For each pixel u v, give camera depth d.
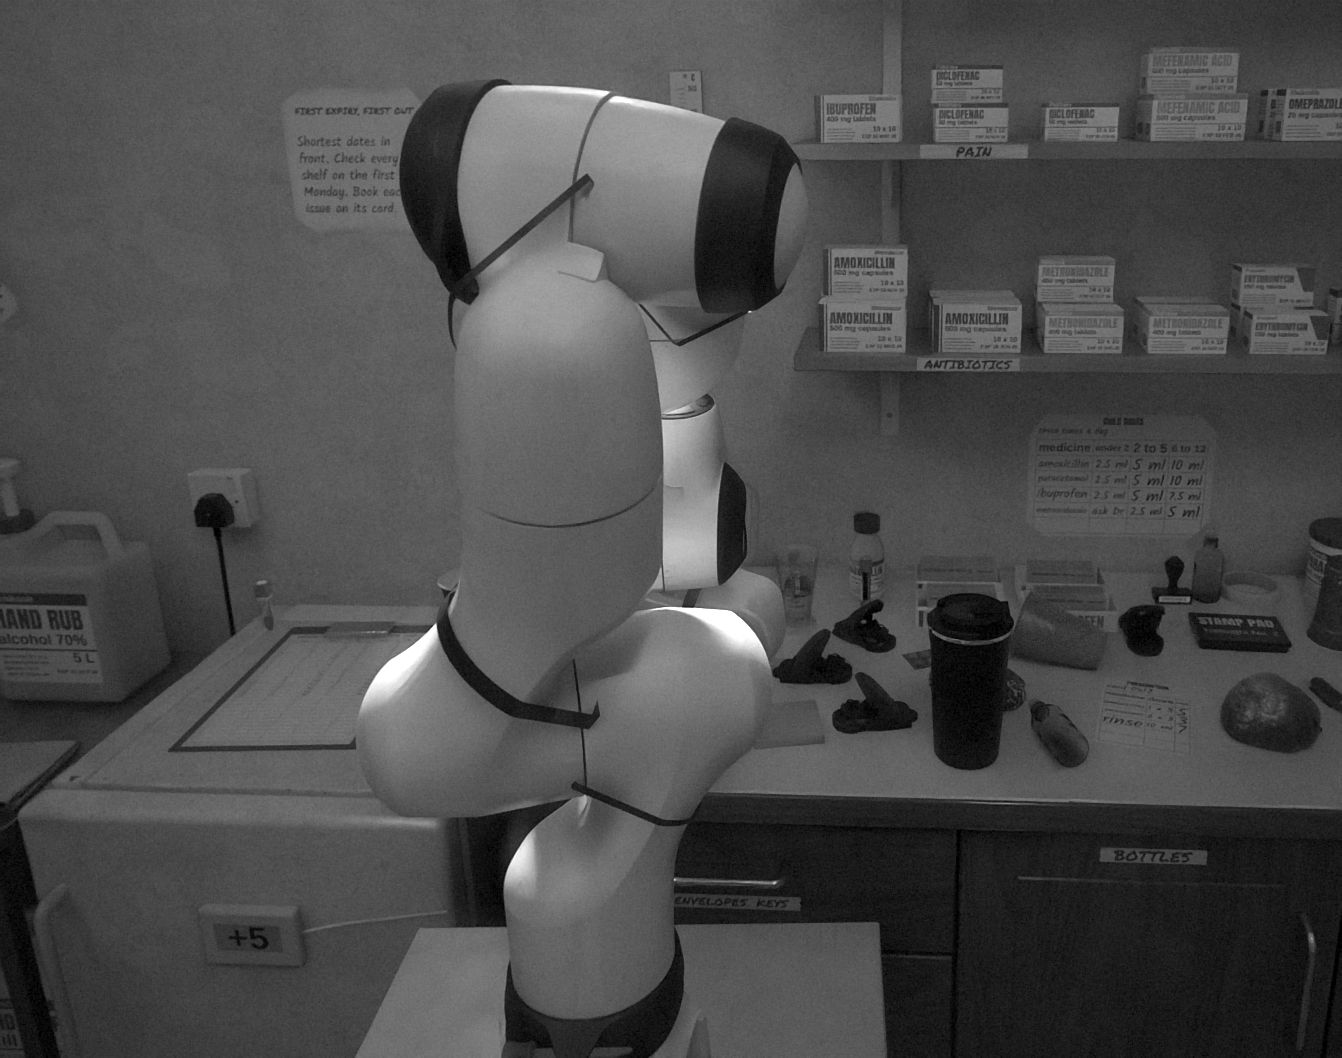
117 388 1.665
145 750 1.309
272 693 1.426
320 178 1.559
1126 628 1.423
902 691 1.310
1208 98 1.294
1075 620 1.352
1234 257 1.519
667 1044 0.737
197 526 1.654
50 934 1.195
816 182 1.523
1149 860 1.128
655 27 1.479
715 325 0.718
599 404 0.533
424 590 1.729
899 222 1.518
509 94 0.572
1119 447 1.601
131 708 1.589
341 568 1.727
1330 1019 1.171
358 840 1.182
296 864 1.195
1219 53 1.340
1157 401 1.580
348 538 1.712
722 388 1.611
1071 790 1.119
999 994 1.185
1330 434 1.579
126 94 1.543
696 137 0.558
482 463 0.544
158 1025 1.268
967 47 1.463
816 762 1.170
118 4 1.510
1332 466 1.592
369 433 1.662
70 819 1.197
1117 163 1.493
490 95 0.573
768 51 1.479
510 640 0.598
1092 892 1.139
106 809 1.199
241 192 1.572
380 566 1.722
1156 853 1.125
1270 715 1.176
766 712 0.713
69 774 1.261
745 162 0.551
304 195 1.567
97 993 1.260
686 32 1.478
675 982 0.746
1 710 1.586
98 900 1.224
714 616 0.720
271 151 1.553
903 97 1.485
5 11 1.521
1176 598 1.526
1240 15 1.433
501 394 0.523
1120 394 1.580
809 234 1.543
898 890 1.156
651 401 0.566
